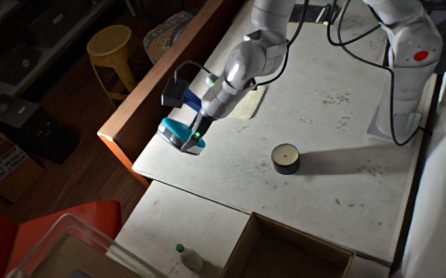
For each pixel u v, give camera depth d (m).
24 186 2.190
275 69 0.665
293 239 0.793
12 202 2.157
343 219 0.846
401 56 0.722
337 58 1.181
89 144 2.323
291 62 1.225
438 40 0.685
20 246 1.377
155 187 1.067
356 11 1.305
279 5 0.577
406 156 0.905
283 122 1.072
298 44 1.273
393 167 0.895
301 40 1.282
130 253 0.953
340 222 0.843
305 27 1.322
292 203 0.903
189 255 0.812
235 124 1.115
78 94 2.691
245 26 1.420
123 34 2.112
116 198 1.996
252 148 1.041
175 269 0.894
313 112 1.067
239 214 0.943
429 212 0.590
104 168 2.159
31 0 2.901
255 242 0.860
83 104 2.600
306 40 1.276
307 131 1.029
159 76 1.280
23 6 2.856
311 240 0.738
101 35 2.170
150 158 1.116
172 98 0.755
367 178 0.895
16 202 2.168
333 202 0.878
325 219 0.857
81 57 3.004
